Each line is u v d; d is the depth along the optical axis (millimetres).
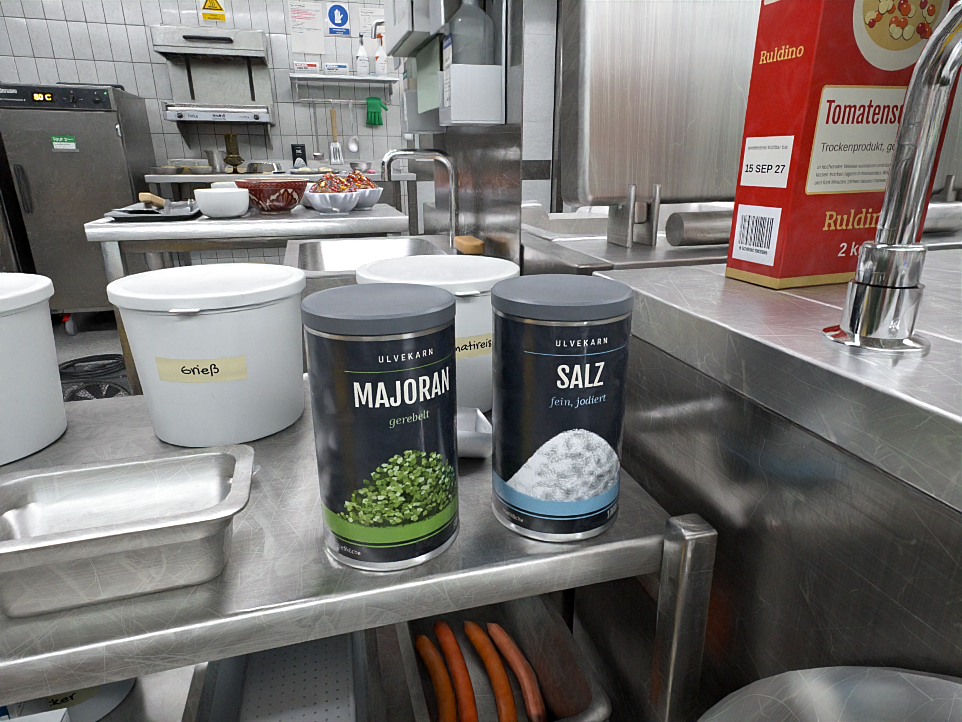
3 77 3780
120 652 382
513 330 431
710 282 601
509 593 450
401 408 401
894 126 553
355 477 415
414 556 439
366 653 627
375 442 405
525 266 868
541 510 462
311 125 4296
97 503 452
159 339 578
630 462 614
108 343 3511
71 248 3429
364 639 646
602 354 427
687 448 514
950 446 300
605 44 756
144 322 576
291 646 766
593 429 443
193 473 469
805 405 385
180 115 3619
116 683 684
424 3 910
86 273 3485
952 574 304
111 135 3319
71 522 449
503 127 896
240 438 626
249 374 609
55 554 377
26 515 438
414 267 713
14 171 3220
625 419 616
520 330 427
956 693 280
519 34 800
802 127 522
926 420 310
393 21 1036
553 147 4886
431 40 1018
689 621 467
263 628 404
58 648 374
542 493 457
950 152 928
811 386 379
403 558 436
